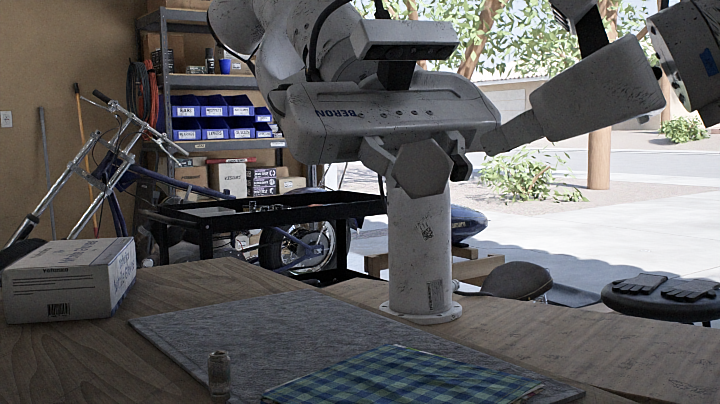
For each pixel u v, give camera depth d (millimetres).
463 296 1136
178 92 5528
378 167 554
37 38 4923
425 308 994
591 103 418
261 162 5988
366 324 751
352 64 621
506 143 494
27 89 4913
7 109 4852
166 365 648
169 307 859
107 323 794
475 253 2719
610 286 1975
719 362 803
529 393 544
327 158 557
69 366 652
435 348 666
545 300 2245
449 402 524
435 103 611
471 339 910
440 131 595
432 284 992
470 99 632
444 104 614
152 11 4917
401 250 995
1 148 4850
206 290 944
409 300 997
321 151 548
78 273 804
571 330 939
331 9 605
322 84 589
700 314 1758
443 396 536
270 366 627
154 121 4934
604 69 416
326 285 2723
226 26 910
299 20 680
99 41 5160
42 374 632
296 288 943
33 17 4897
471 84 643
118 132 3627
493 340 904
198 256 3885
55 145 5046
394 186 543
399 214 991
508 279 2330
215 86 5673
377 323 754
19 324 799
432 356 630
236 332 733
